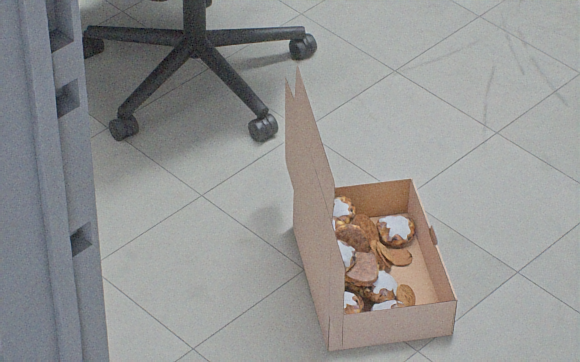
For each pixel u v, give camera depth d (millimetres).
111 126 3504
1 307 1846
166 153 3491
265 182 3428
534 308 3171
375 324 3051
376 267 3130
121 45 3770
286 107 3210
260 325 3125
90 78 3677
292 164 3228
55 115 1727
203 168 3458
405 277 3226
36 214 1808
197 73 3698
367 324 3046
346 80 3689
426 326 3083
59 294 1895
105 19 3843
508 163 3487
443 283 3126
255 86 3667
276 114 3595
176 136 3534
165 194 3395
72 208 1850
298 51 3714
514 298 3191
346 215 3240
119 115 3496
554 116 3607
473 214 3367
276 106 3615
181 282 3207
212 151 3499
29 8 1615
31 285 1867
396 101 3636
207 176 3439
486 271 3244
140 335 3100
